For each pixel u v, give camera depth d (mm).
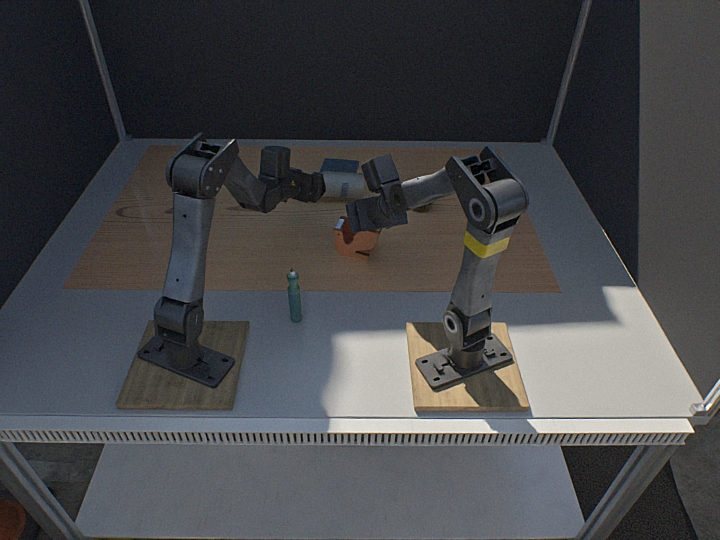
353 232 1201
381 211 1105
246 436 973
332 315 1179
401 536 1469
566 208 1514
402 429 966
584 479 1846
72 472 1838
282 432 958
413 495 1559
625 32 1320
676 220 1110
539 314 1189
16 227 1233
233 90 1695
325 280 1263
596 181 1478
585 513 1754
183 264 956
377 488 1574
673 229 1120
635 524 1727
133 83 1678
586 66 1543
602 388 1036
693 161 1054
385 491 1567
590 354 1102
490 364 1047
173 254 961
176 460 1632
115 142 1755
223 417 981
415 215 1473
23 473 1192
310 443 985
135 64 1638
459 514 1518
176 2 1522
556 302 1220
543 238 1404
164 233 1395
